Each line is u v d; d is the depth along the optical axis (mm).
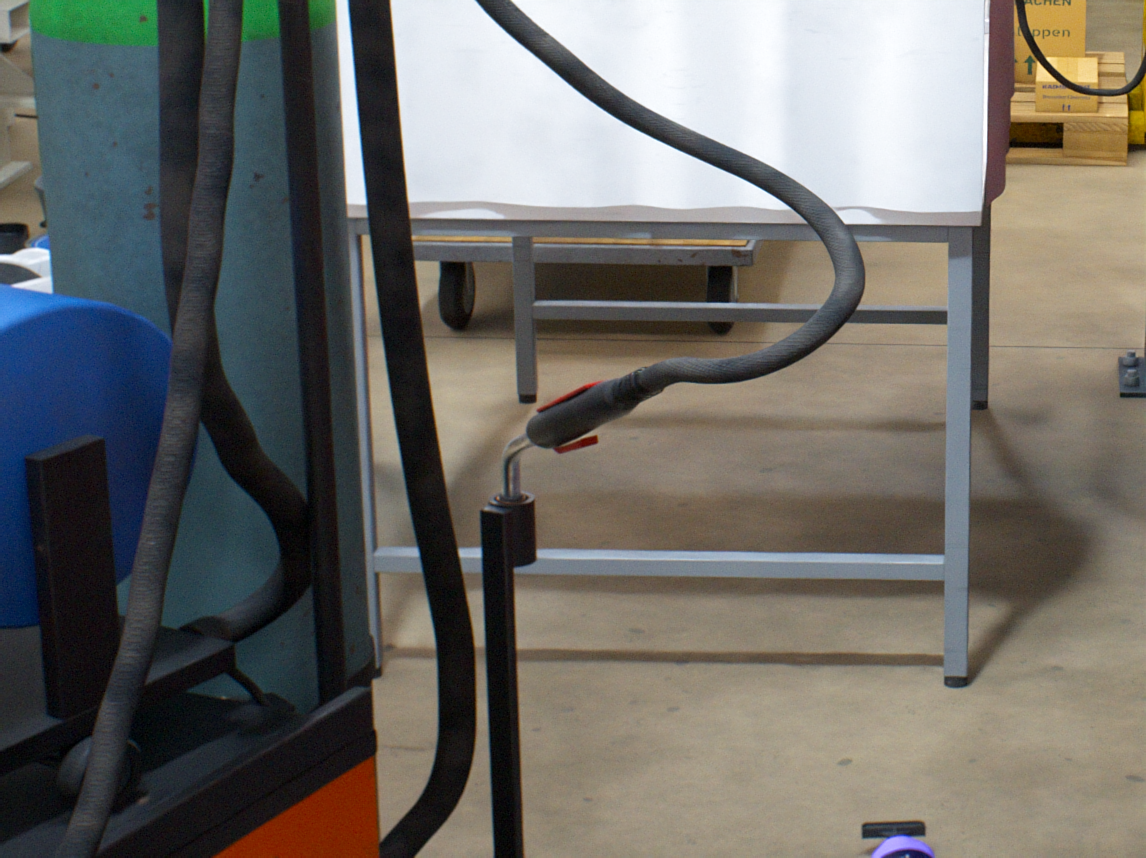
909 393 5174
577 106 3642
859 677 3945
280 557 2362
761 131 3657
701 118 3649
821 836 3481
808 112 3654
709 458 4819
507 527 2548
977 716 3825
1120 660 4012
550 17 3611
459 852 3430
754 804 3563
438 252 5384
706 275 5488
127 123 2269
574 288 5819
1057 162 6918
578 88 2310
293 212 2237
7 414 2078
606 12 3614
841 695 3886
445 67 3647
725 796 3584
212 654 2276
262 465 2253
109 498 2177
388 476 4714
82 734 2168
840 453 4851
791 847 3452
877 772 3655
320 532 2313
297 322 2267
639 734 3758
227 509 2369
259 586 2398
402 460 2461
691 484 4694
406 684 3905
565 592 4233
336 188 2385
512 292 5785
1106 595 4246
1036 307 5723
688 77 3631
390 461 4786
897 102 3641
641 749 3714
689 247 5378
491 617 2577
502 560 2555
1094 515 4574
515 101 3651
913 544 4440
